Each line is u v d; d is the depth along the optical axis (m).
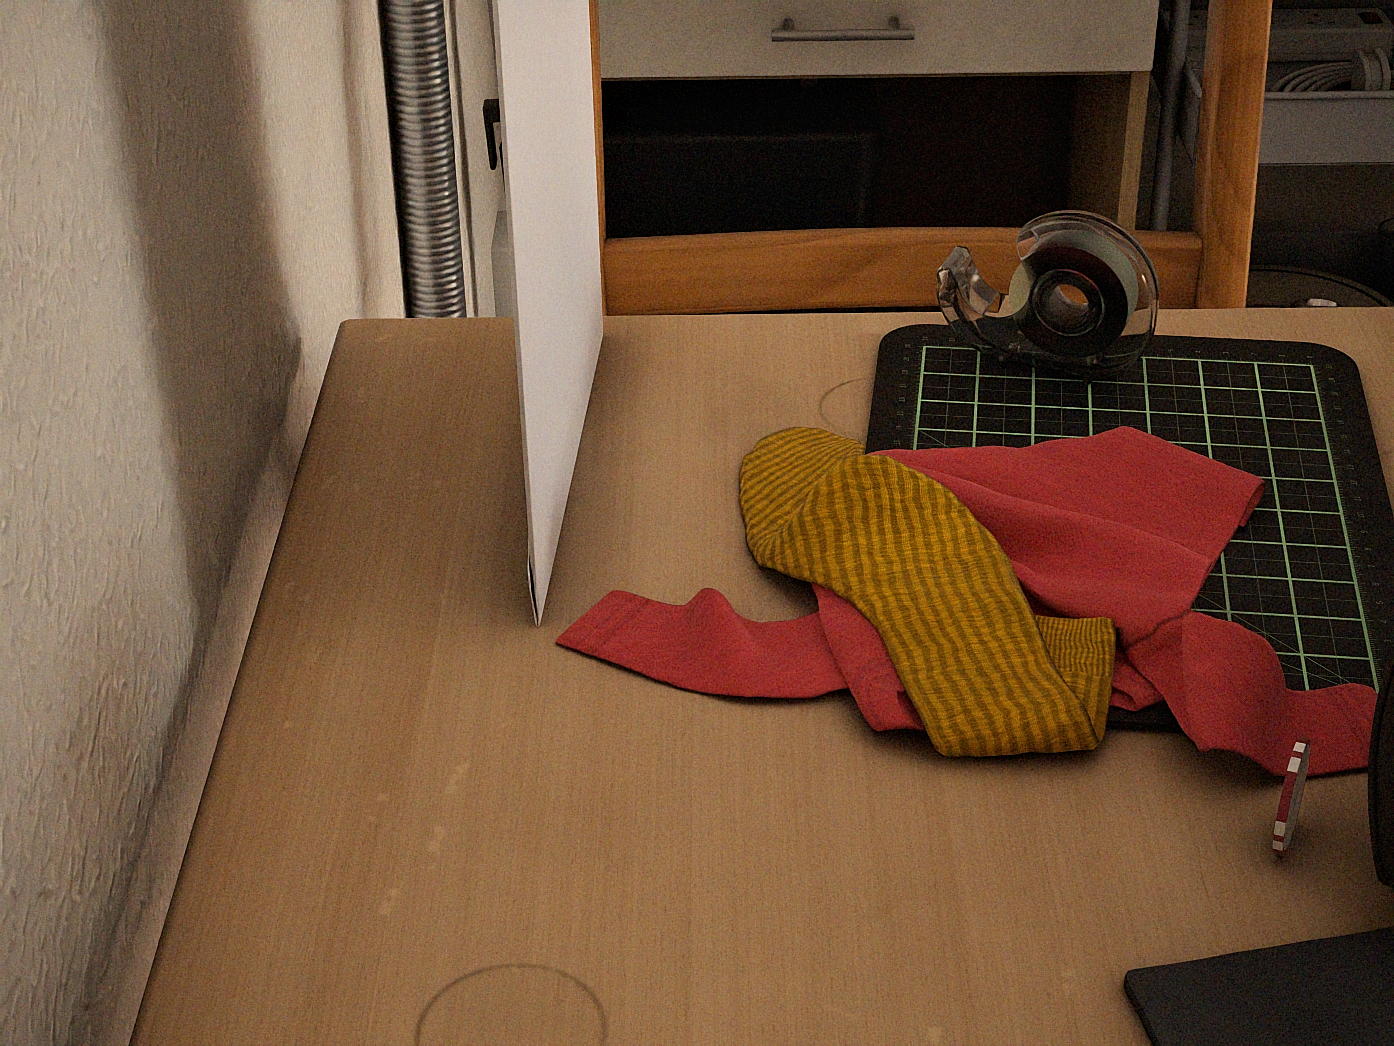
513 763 0.803
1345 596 0.876
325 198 1.178
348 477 0.968
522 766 0.802
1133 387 1.017
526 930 0.731
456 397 1.026
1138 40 2.045
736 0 2.024
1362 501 0.934
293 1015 0.700
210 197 0.912
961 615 0.840
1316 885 0.744
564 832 0.771
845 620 0.852
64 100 0.710
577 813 0.779
